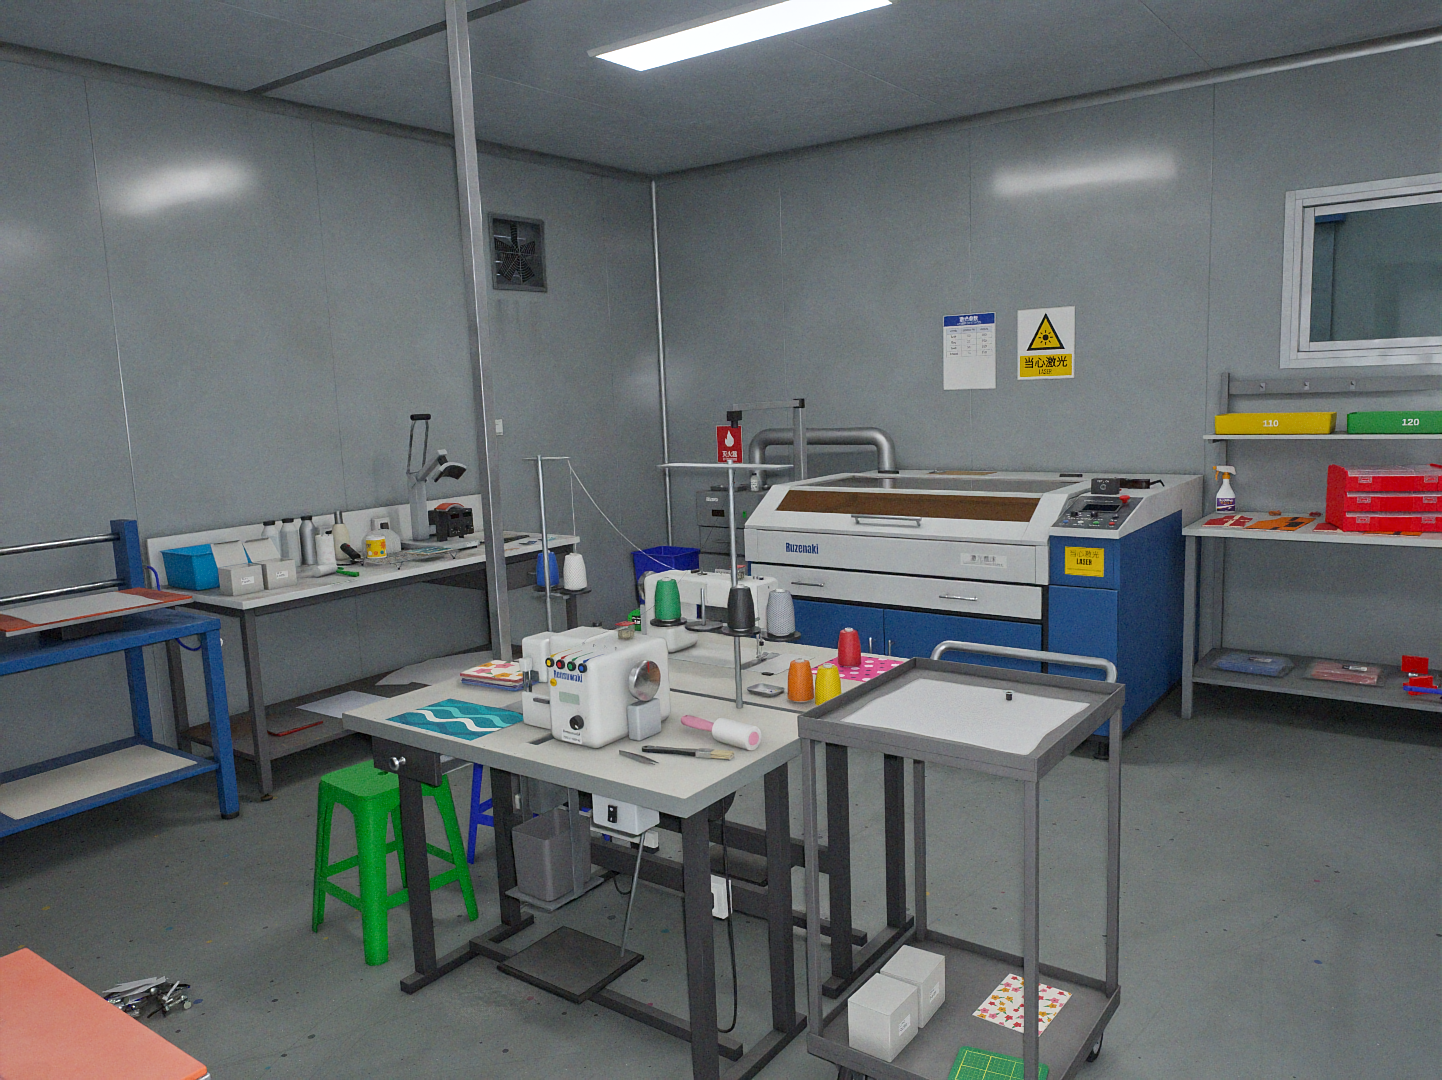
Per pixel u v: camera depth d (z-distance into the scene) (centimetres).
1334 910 301.1
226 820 397.3
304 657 500.7
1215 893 313.5
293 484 491.4
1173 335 511.2
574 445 637.5
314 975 287.8
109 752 412.1
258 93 460.9
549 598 303.4
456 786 422.7
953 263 571.0
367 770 311.6
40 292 403.1
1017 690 236.4
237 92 456.9
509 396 594.1
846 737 210.2
